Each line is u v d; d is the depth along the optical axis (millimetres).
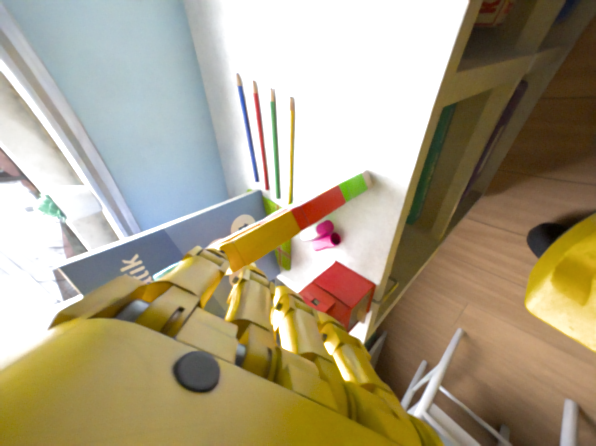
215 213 379
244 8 288
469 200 793
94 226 462
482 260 959
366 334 400
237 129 402
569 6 493
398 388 1738
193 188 492
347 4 210
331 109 261
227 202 392
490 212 870
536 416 1114
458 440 884
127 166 399
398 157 232
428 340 1337
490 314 1035
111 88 353
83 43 324
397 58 200
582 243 515
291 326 78
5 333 292
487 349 1118
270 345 54
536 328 945
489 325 1060
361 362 77
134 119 382
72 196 360
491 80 297
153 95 387
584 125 666
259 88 324
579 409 988
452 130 504
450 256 1039
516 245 863
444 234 642
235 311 64
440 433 887
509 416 1206
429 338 1326
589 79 637
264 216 450
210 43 356
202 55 382
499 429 1282
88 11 319
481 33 427
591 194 707
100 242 479
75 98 335
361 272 340
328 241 332
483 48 431
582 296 514
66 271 277
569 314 534
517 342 1015
